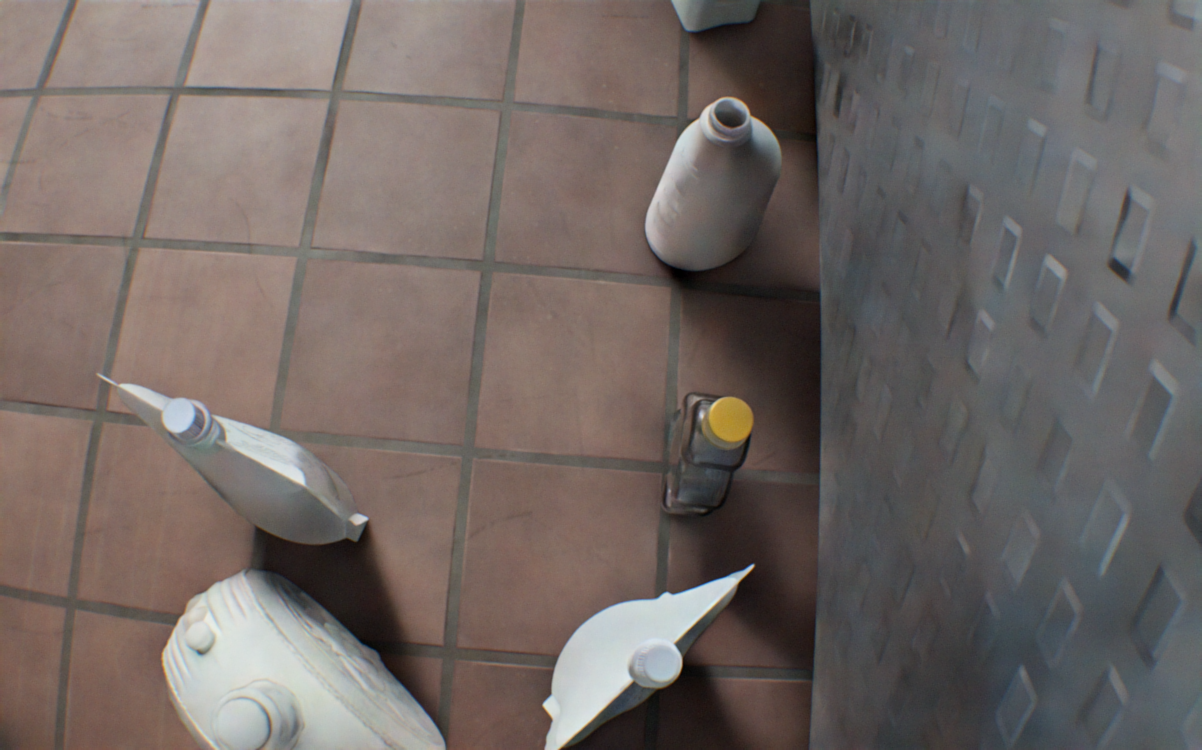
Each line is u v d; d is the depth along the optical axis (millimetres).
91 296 738
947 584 462
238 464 521
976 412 449
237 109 792
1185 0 272
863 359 633
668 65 828
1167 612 274
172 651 517
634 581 707
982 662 410
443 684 678
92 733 646
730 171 633
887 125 608
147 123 784
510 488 720
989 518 423
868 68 653
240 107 793
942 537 475
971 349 460
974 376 455
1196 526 265
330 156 784
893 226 589
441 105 803
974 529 438
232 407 722
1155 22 294
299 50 811
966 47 477
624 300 765
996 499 418
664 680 440
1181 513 274
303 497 525
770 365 759
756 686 691
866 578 585
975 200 464
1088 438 341
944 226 505
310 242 762
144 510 696
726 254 743
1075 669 328
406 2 831
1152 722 271
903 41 579
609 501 722
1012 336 415
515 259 769
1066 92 367
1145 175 307
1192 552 265
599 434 735
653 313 764
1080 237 356
